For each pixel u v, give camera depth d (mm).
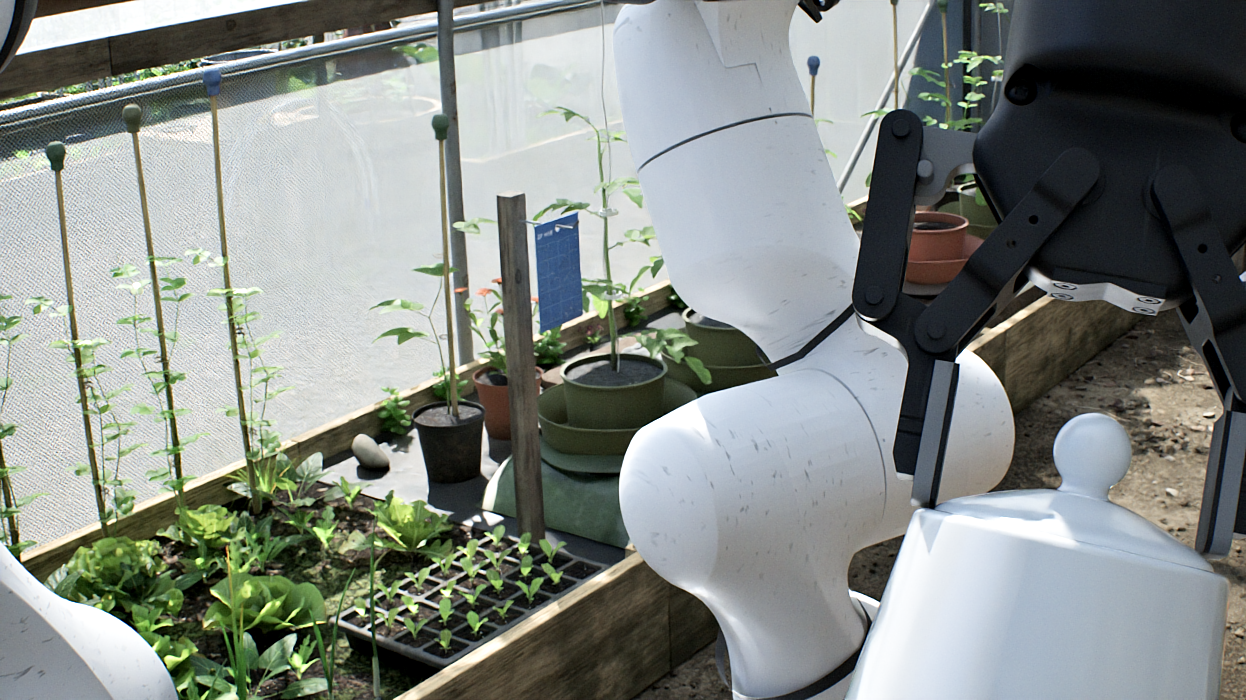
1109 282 437
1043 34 439
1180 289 435
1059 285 444
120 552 2537
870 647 427
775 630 930
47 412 2696
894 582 429
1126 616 389
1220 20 424
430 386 3295
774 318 966
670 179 951
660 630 2576
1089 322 3921
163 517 2784
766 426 898
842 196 4508
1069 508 412
